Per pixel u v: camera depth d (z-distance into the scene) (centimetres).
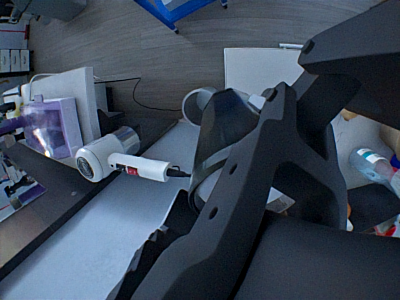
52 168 40.2
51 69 148.9
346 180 25.4
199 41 109.0
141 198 36.7
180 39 111.4
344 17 79.0
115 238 22.9
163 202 35.7
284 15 92.1
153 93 123.9
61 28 134.5
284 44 31.0
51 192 28.7
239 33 102.2
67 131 32.8
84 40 129.5
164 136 85.2
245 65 26.4
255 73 26.3
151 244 5.0
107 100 125.8
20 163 37.5
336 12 80.2
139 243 22.8
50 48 144.0
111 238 22.7
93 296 9.6
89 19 124.0
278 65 25.2
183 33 110.0
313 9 85.3
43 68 153.3
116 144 35.3
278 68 25.3
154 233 6.9
